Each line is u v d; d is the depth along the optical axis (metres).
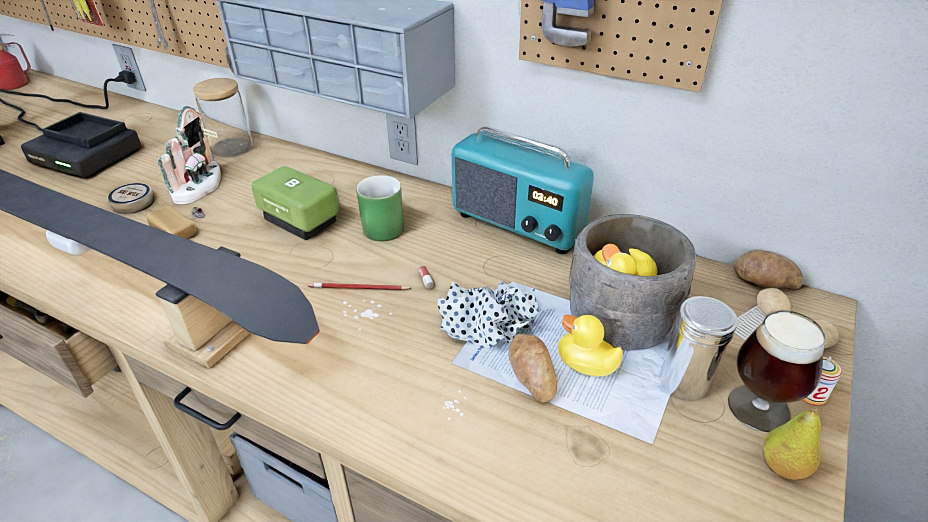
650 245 0.974
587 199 1.057
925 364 1.017
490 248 1.121
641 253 0.957
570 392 0.857
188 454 1.285
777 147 0.937
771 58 0.873
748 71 0.897
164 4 1.373
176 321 0.870
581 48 0.973
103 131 1.350
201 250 0.908
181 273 0.866
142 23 1.444
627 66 0.954
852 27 0.808
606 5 0.918
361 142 1.351
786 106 0.899
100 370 1.098
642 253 0.958
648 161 1.050
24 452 1.838
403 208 1.226
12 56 1.687
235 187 1.293
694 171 1.021
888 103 0.836
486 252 1.111
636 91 0.992
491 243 1.133
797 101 0.888
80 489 1.741
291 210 1.105
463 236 1.150
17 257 1.109
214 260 0.889
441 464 0.770
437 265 1.083
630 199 1.108
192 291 0.836
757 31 0.863
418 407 0.840
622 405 0.839
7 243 1.142
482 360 0.905
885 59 0.810
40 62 1.789
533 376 0.825
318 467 0.931
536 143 1.039
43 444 1.860
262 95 1.418
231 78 1.437
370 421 0.822
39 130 1.506
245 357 0.914
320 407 0.841
